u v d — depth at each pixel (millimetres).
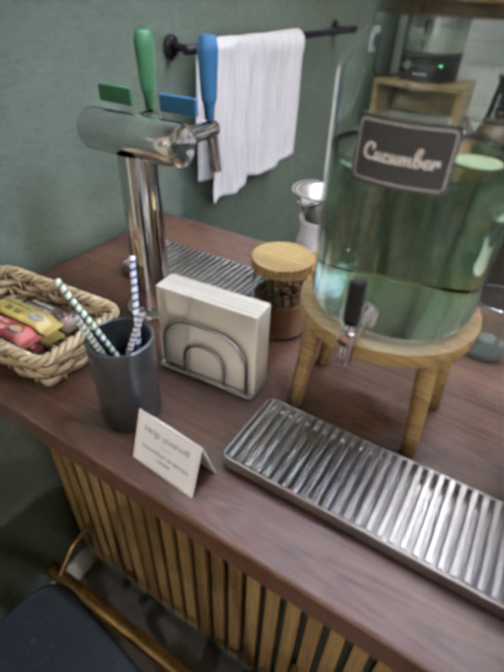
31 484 1031
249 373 591
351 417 589
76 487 1062
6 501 984
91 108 621
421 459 539
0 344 589
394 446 553
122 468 518
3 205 753
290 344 705
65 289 487
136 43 634
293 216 1733
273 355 683
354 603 411
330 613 410
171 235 996
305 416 560
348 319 391
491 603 399
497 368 674
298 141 1559
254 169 1234
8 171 741
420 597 417
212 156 683
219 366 612
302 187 775
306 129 1579
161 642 1191
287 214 1682
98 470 534
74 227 890
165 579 1059
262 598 862
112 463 523
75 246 907
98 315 694
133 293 521
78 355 622
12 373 636
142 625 1221
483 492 506
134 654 1168
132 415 540
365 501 469
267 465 522
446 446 556
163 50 927
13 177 751
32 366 579
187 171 1119
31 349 640
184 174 1114
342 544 454
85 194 885
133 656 1164
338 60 1607
